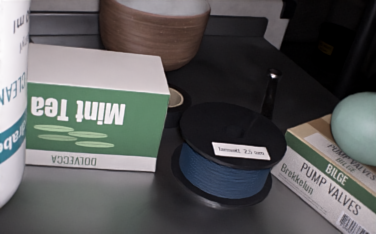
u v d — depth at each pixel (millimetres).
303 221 377
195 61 596
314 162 383
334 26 3183
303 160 392
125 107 351
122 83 349
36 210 327
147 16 458
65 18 570
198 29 493
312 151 382
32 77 330
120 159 379
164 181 385
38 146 357
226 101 523
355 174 361
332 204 376
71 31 584
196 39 501
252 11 767
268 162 361
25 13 198
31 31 560
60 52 371
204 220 356
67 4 625
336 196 372
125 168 384
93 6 643
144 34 470
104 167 380
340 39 2961
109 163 379
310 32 3419
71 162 371
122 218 339
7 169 227
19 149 234
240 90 553
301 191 400
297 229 368
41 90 330
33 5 604
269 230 360
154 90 350
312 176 387
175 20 464
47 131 351
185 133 372
